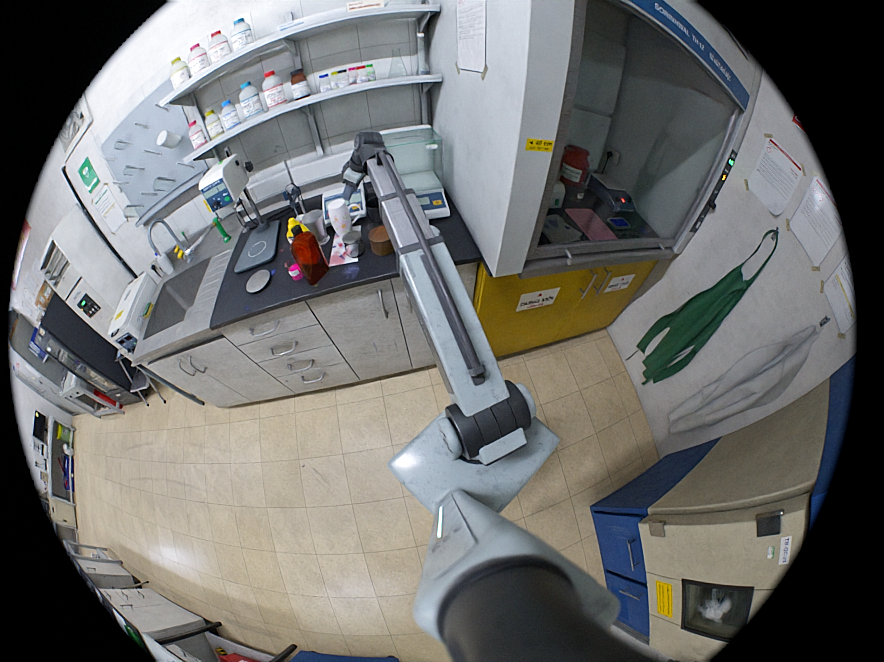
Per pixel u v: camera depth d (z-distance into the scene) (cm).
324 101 74.0
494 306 107.5
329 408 152.2
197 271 101.9
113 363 109.9
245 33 27.2
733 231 53.3
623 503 83.4
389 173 48.3
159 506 101.2
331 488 127.8
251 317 83.0
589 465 127.0
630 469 121.3
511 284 97.1
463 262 85.9
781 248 28.5
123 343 75.1
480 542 11.1
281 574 95.8
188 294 110.0
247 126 57.0
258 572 93.6
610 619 5.7
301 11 32.8
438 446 59.4
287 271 86.7
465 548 11.5
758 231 38.9
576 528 108.7
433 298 47.5
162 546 81.7
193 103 44.2
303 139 86.2
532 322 127.9
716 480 42.3
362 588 96.7
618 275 108.5
